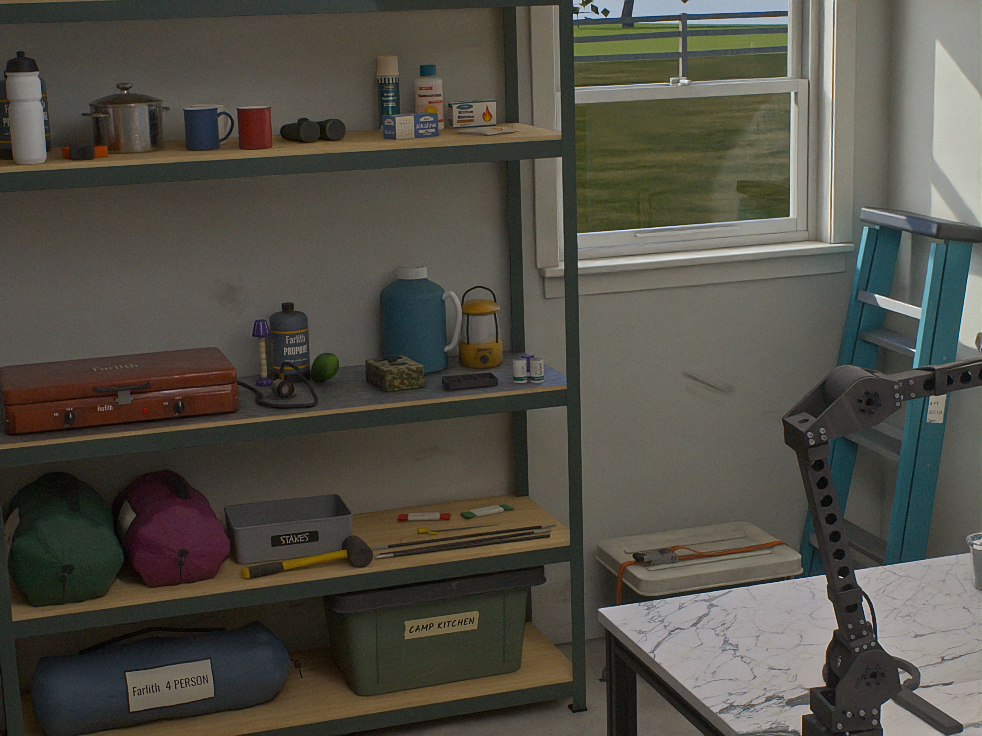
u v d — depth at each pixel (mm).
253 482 4485
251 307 4389
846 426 2265
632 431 4807
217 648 4198
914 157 4756
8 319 4202
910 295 4846
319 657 4562
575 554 4312
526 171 4550
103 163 3753
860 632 2362
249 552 4188
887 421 5034
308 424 4023
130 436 3894
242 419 3971
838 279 4917
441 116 4305
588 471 4789
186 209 4285
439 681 4351
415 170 4453
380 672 4286
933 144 4659
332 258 4430
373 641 4254
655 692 4514
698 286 4780
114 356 4190
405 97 4405
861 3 4762
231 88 4260
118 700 4085
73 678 4069
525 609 4392
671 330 4781
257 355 4419
